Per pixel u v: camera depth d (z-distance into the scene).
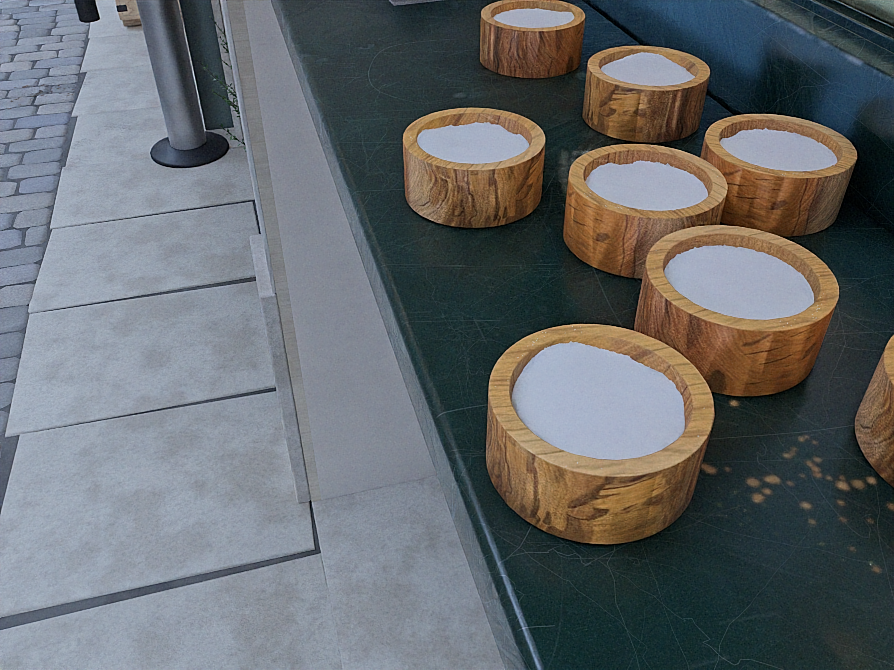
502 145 0.517
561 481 0.301
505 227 0.505
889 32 0.533
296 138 1.164
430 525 1.596
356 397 1.502
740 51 0.618
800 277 0.402
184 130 2.768
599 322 0.430
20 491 1.670
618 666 0.280
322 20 0.813
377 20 0.812
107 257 2.347
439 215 0.503
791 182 0.472
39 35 3.816
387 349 1.452
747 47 0.609
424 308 0.440
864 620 0.294
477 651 1.389
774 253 0.416
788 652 0.284
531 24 0.703
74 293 2.210
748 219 0.494
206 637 1.415
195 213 2.539
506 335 0.422
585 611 0.297
